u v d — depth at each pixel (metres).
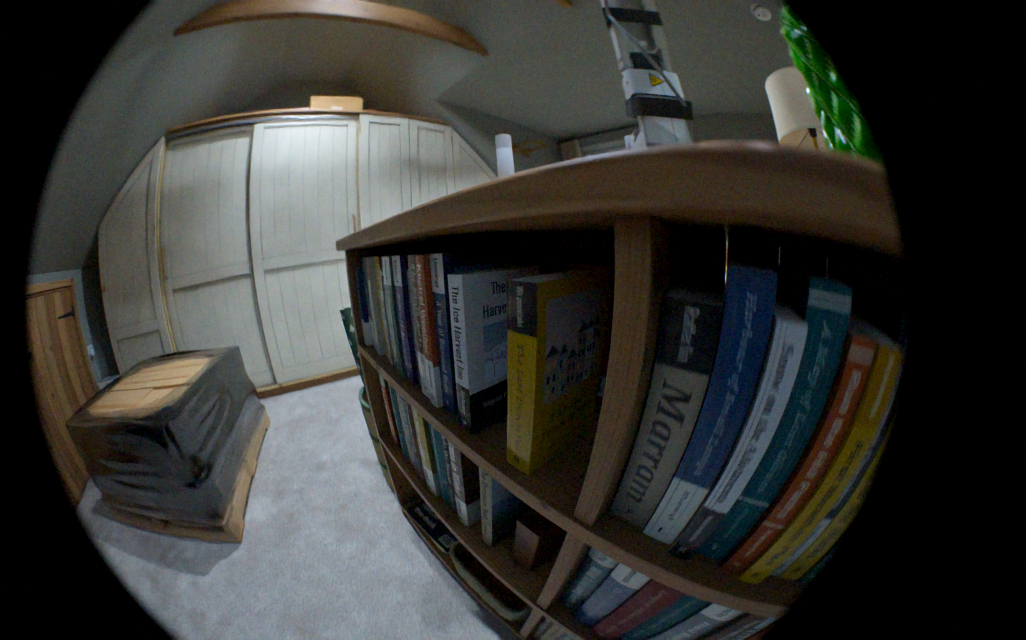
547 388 0.213
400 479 0.737
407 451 0.581
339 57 1.483
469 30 1.090
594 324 0.245
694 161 0.064
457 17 1.012
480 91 1.716
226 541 0.450
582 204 0.109
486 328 0.282
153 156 0.713
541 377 0.205
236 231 1.295
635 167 0.084
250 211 1.306
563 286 0.205
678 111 0.140
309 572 0.472
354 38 1.286
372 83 1.820
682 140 0.153
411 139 1.845
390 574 0.530
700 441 0.105
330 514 0.738
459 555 0.513
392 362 0.486
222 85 0.913
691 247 0.191
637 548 0.120
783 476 0.055
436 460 0.437
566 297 0.209
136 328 0.835
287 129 1.321
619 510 0.155
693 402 0.113
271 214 1.403
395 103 2.001
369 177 1.732
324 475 0.939
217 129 1.015
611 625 0.130
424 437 0.440
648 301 0.114
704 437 0.103
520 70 1.397
